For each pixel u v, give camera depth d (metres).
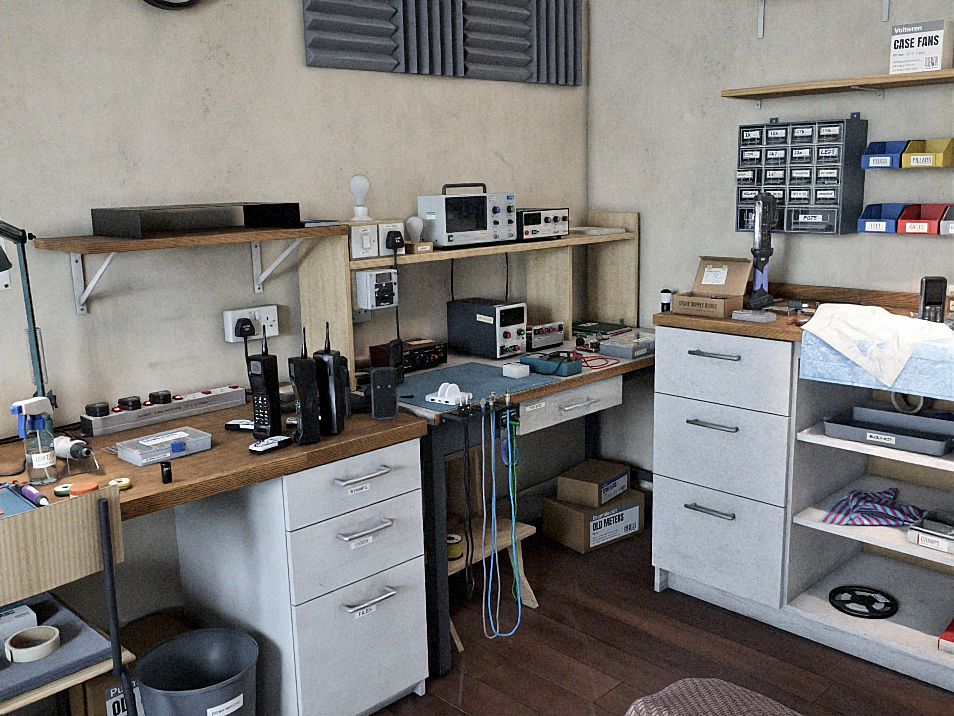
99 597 2.313
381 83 2.730
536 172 3.259
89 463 1.898
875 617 2.437
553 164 3.318
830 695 2.272
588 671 2.408
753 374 2.464
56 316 2.151
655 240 3.284
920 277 2.635
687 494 2.686
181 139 2.313
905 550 2.267
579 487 3.194
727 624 2.638
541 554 3.153
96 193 2.181
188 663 2.072
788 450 2.436
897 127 2.617
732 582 2.619
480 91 3.018
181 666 2.064
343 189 2.682
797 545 2.525
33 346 1.991
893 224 2.501
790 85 2.614
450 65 2.857
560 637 2.588
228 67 2.378
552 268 3.142
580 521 3.137
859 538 2.351
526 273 3.236
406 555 2.191
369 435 2.056
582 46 3.348
